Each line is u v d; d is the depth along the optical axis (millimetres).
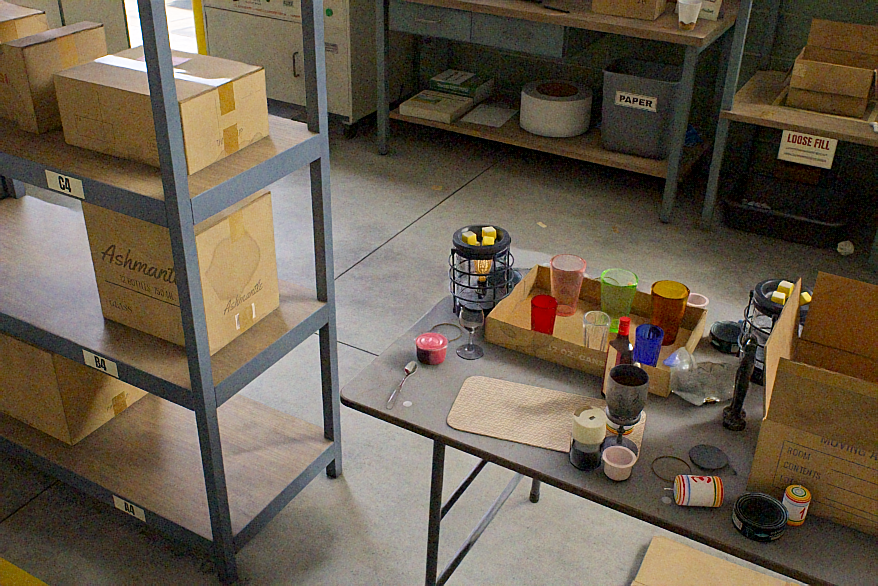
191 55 2128
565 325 2047
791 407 1480
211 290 2106
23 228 2720
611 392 1602
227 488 2450
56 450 2568
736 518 1517
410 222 4156
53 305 2353
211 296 2112
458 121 4717
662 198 4430
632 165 4263
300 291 2436
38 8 4459
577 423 1588
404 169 4676
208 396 2058
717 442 1716
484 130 4612
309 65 2089
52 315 2312
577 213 4269
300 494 2636
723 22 3928
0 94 2173
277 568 2398
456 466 2751
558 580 2381
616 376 1647
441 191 4453
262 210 2198
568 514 2587
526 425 1744
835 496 1517
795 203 4298
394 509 2591
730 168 4700
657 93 4155
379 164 4726
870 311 1652
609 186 4541
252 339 2236
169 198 1813
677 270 3817
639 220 4218
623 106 4267
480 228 2053
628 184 4566
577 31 4113
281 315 2332
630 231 4119
